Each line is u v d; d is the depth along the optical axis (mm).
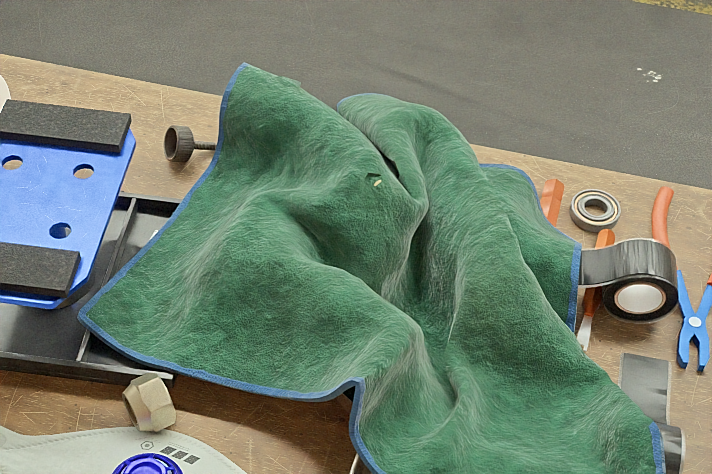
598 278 684
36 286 599
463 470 595
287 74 1979
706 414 663
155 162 773
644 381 674
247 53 2010
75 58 1984
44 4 2074
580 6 2130
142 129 793
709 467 641
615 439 600
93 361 661
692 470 639
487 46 2047
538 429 631
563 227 750
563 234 727
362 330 625
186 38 2029
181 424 645
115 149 669
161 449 625
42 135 669
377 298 633
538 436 627
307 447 639
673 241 746
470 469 597
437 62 2014
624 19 2110
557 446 619
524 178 722
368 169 671
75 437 635
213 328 652
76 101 808
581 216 749
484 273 651
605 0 2144
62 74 825
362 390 584
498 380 647
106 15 2061
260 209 677
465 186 694
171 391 659
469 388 628
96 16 2058
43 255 612
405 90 1965
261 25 2060
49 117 679
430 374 649
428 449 595
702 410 664
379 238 667
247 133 717
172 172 768
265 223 668
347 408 629
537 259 667
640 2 2144
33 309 683
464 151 714
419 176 698
